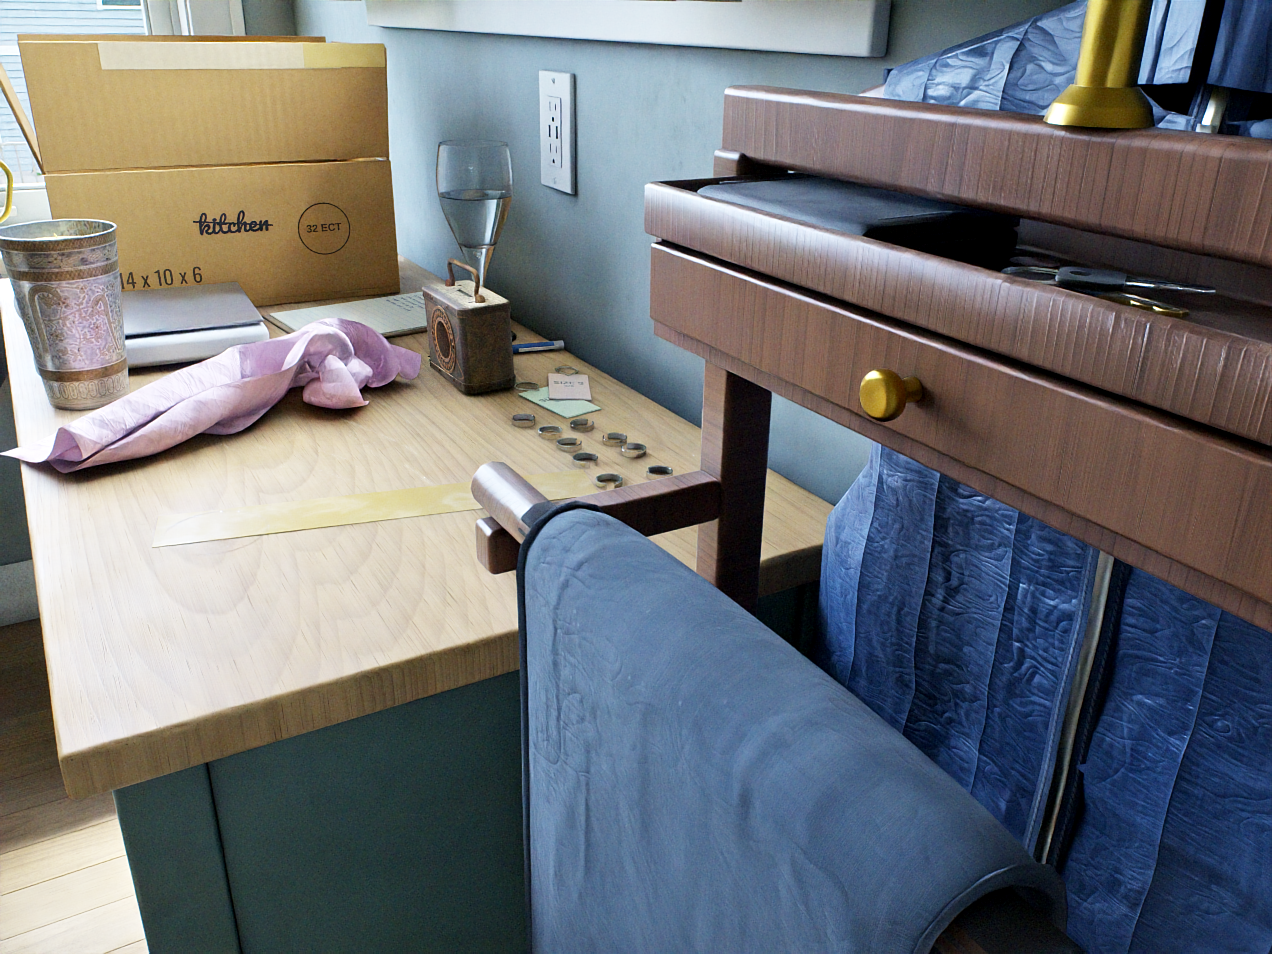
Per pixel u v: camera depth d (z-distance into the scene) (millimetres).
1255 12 363
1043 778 519
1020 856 284
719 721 340
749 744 329
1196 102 401
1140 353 287
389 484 781
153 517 724
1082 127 358
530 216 1176
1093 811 500
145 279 1167
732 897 341
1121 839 489
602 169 1016
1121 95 349
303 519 723
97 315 887
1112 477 301
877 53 667
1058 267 410
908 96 531
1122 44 345
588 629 406
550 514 467
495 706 642
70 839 1466
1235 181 315
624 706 385
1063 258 427
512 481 519
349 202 1242
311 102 1177
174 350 1004
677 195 469
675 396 978
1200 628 433
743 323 443
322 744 589
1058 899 286
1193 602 433
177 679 551
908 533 580
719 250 449
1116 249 408
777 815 313
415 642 587
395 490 770
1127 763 475
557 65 1055
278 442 852
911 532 577
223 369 873
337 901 633
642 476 803
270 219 1207
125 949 1298
